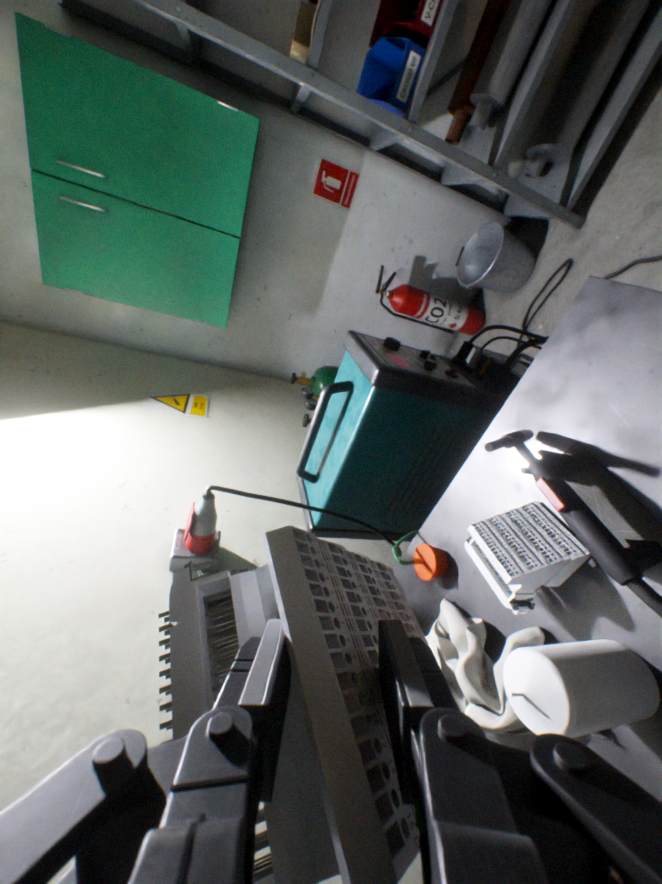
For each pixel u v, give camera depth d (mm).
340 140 1355
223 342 1739
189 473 1069
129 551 793
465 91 1205
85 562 739
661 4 1050
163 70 1148
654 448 339
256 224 1468
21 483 849
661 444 334
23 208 1285
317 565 118
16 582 663
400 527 962
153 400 1338
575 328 434
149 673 611
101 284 1227
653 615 320
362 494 849
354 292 1721
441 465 843
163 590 743
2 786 451
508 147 1138
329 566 124
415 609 654
